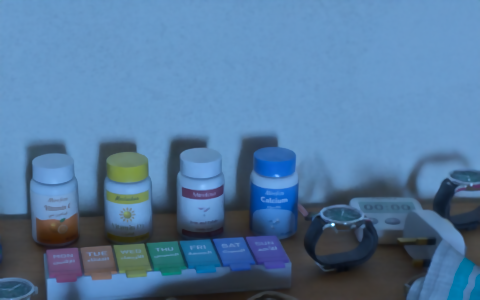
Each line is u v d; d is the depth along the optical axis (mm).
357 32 1290
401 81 1311
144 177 1239
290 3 1275
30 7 1260
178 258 1160
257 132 1321
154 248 1180
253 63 1295
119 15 1269
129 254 1169
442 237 1168
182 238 1268
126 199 1234
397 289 1163
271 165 1236
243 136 1322
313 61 1298
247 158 1331
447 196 1253
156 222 1305
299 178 1342
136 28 1274
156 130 1314
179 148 1322
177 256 1164
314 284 1174
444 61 1306
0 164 1316
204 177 1239
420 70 1308
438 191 1265
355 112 1320
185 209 1254
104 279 1129
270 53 1292
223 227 1271
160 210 1345
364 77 1307
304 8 1278
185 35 1280
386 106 1320
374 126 1326
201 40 1283
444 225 1188
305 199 1351
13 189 1327
